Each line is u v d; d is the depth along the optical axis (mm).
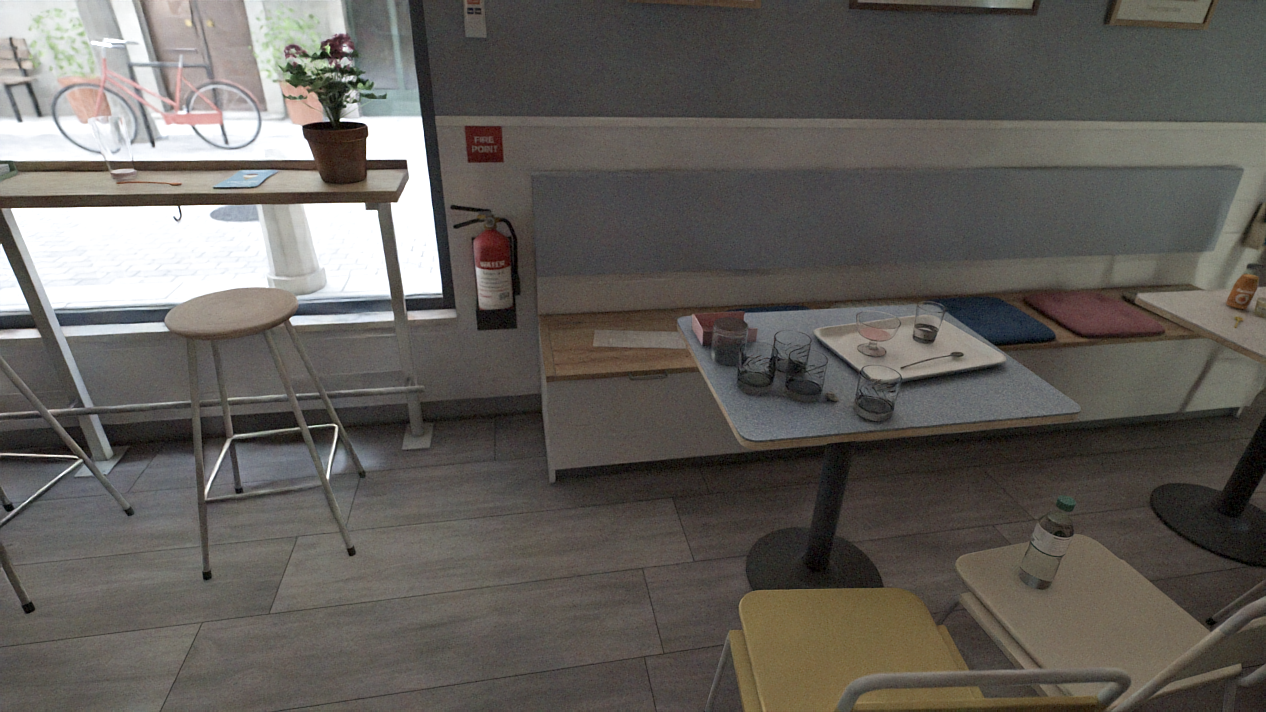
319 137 1885
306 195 1889
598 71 2199
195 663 1668
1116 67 2555
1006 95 2520
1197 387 2742
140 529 2071
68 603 1815
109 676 1628
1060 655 1230
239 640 1731
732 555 2064
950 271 2787
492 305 2362
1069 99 2578
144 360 2343
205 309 1757
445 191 2276
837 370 1592
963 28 2370
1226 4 2523
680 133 2341
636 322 2489
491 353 2594
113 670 1643
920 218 2616
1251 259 3137
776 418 1395
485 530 2122
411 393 2463
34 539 2018
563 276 2461
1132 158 2751
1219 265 3116
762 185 2434
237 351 2393
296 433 2550
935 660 1210
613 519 2189
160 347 2333
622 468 2403
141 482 2267
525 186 2321
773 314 1872
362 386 2552
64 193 1782
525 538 2097
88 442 2308
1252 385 2803
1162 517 2279
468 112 2180
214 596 1854
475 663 1697
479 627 1794
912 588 1972
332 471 2356
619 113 2275
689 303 2617
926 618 1294
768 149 2430
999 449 2625
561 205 2319
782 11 2225
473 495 2269
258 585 1893
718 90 2304
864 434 1370
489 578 1947
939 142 2549
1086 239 2811
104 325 2307
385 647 1729
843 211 2539
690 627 1819
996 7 2335
